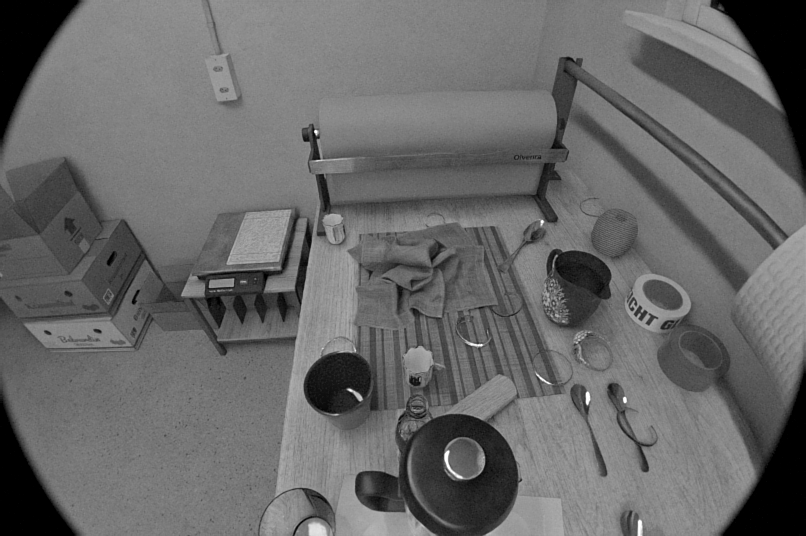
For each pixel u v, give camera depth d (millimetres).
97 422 1373
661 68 673
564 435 515
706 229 612
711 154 581
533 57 1250
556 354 614
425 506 294
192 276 1393
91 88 1181
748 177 508
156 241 1717
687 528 406
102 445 1304
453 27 1170
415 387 560
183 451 1307
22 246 1190
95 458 1264
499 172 817
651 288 682
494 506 291
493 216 897
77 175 1421
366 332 655
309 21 1126
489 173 817
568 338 637
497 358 611
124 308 1558
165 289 1755
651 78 708
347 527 438
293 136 1407
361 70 1253
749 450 466
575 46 991
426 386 578
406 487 308
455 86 1314
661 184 722
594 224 867
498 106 737
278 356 1613
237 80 1238
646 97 733
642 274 744
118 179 1461
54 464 1221
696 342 588
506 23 1166
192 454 1300
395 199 850
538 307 689
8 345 1633
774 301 303
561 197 951
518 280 738
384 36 1178
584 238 830
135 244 1666
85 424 1363
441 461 319
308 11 1105
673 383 563
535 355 608
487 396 535
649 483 457
